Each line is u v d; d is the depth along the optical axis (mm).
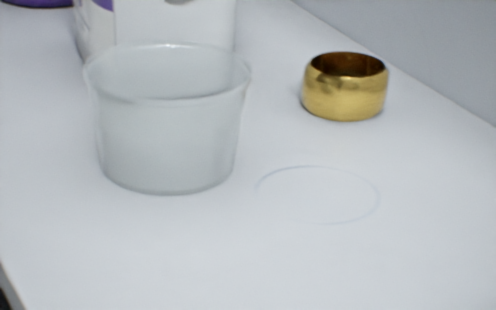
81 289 381
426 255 411
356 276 395
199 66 522
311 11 664
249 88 553
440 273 400
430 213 441
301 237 419
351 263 403
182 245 410
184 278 390
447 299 384
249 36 623
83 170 463
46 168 464
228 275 393
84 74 561
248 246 411
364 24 610
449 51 541
